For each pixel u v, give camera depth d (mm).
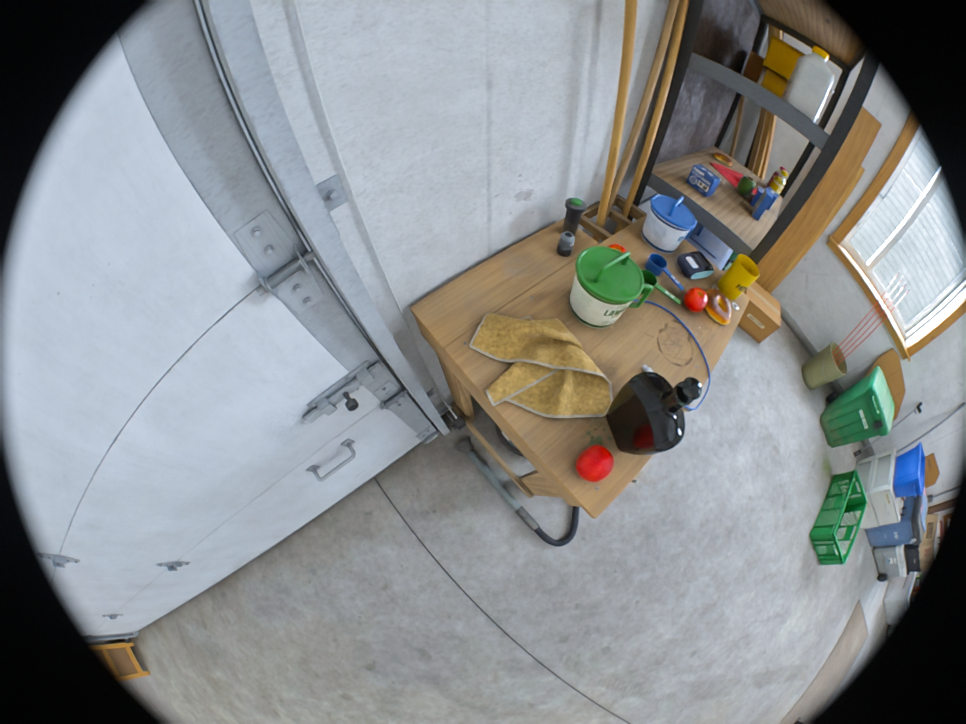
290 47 144
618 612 930
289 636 816
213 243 221
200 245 209
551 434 504
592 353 573
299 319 398
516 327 549
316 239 294
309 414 565
